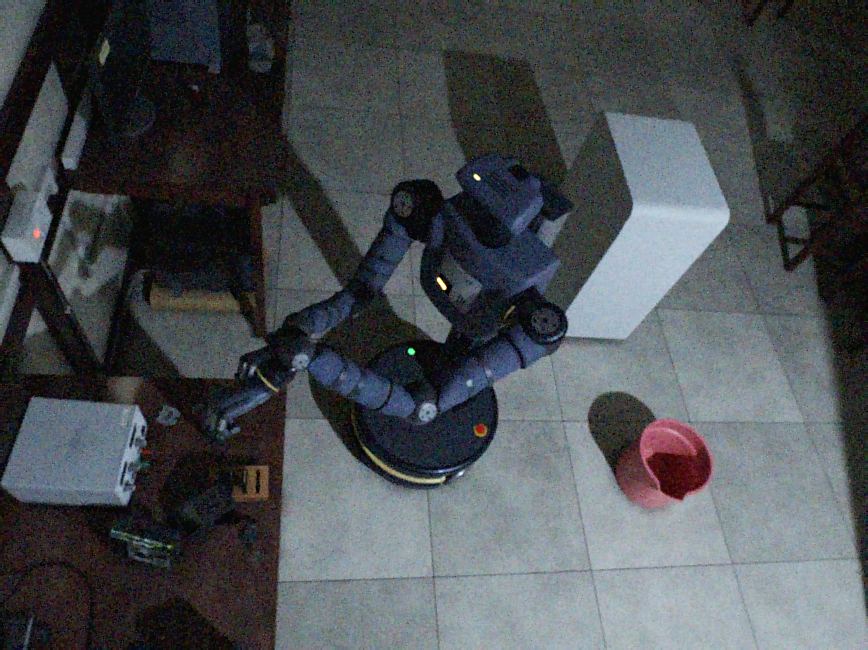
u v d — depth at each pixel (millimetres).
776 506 2605
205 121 1950
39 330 1707
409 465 2130
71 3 1773
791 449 2769
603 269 2379
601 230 2336
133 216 2607
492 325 1519
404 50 3755
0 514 1280
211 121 1955
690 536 2464
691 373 2886
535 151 3491
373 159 3224
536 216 1454
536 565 2294
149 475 1377
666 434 2490
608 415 2685
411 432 2193
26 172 1586
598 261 2350
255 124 1983
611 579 2317
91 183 1794
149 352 2448
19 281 1573
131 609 1236
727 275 3265
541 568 2292
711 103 4074
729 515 2543
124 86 1731
